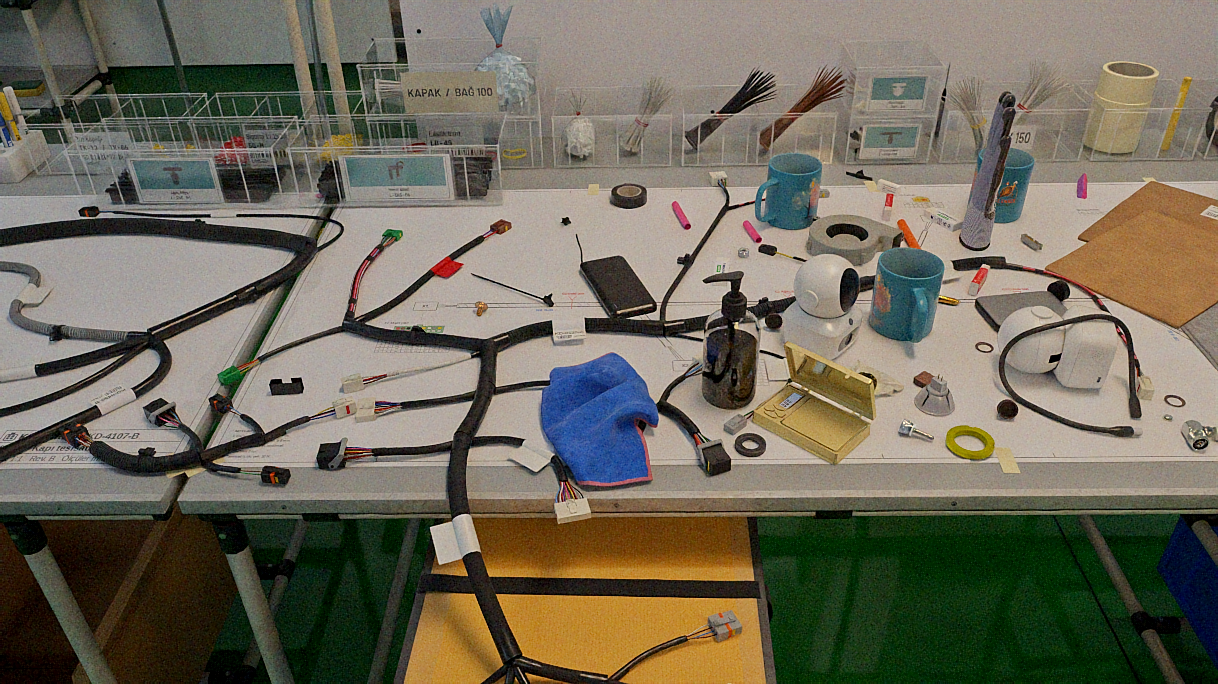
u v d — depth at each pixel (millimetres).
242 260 1537
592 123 1933
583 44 1842
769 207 1584
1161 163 1771
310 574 2195
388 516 1111
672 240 1563
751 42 1836
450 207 1677
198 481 1112
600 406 1159
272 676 1288
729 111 1795
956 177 1739
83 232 1607
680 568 1115
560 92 1897
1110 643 1997
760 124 1930
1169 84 1872
